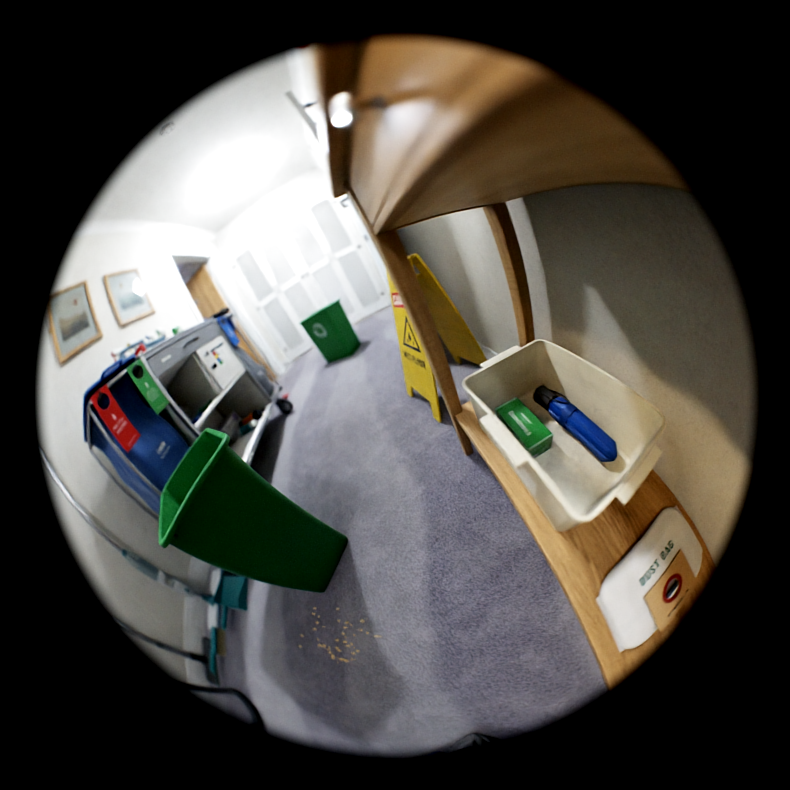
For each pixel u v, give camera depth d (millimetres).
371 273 2647
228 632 264
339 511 680
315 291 2594
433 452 728
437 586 378
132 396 346
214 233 1588
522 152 56
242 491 325
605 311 244
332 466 882
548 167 75
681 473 111
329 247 2318
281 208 1815
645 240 86
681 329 90
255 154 730
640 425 191
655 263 91
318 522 491
